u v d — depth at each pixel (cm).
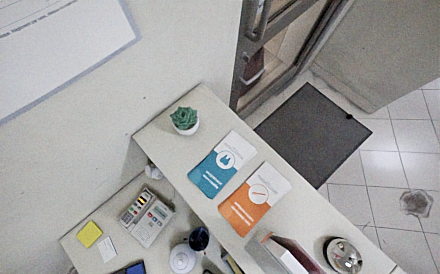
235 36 66.7
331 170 169.2
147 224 86.7
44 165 50.4
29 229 67.6
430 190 164.8
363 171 169.3
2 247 65.4
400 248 152.6
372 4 133.0
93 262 85.7
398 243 153.5
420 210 160.3
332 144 176.0
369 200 162.5
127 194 93.8
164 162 63.6
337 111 185.4
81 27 32.2
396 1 125.0
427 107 186.0
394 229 156.2
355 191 164.4
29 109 36.4
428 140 176.8
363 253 55.6
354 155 173.4
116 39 37.4
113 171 76.9
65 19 30.2
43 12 28.2
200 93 71.0
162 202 88.8
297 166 170.4
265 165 62.5
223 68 77.3
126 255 86.2
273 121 183.2
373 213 159.5
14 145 41.2
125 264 85.3
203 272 83.3
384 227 156.6
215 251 86.2
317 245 56.1
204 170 62.2
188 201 59.9
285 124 182.1
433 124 181.1
